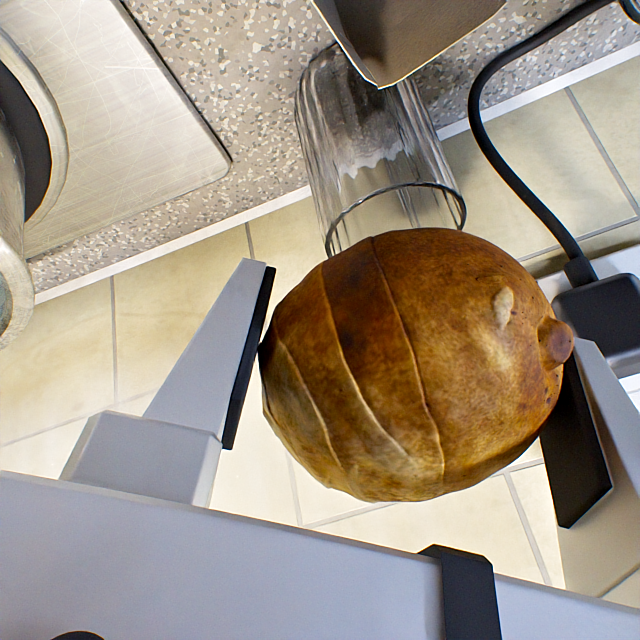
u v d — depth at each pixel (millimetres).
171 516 53
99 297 413
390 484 101
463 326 91
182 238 406
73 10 267
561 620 55
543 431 115
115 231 391
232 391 91
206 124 334
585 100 348
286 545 53
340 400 95
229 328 96
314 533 56
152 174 349
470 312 92
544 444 113
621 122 335
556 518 104
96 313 408
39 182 329
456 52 328
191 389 84
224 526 53
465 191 350
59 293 426
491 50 332
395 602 52
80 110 306
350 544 55
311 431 99
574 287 279
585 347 115
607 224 314
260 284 107
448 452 96
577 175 331
